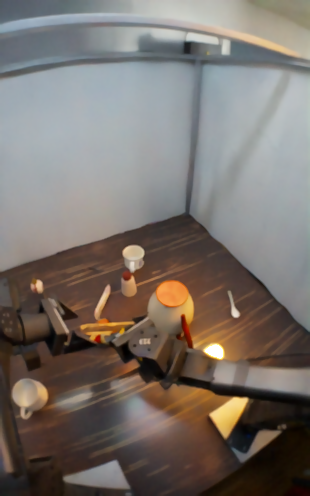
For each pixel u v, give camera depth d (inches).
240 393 11.50
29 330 13.79
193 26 12.21
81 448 18.57
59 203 37.38
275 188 28.44
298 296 29.48
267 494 28.96
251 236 35.81
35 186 33.46
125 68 28.12
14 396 20.26
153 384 24.91
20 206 34.04
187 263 40.76
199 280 37.68
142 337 14.60
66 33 40.25
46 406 22.03
